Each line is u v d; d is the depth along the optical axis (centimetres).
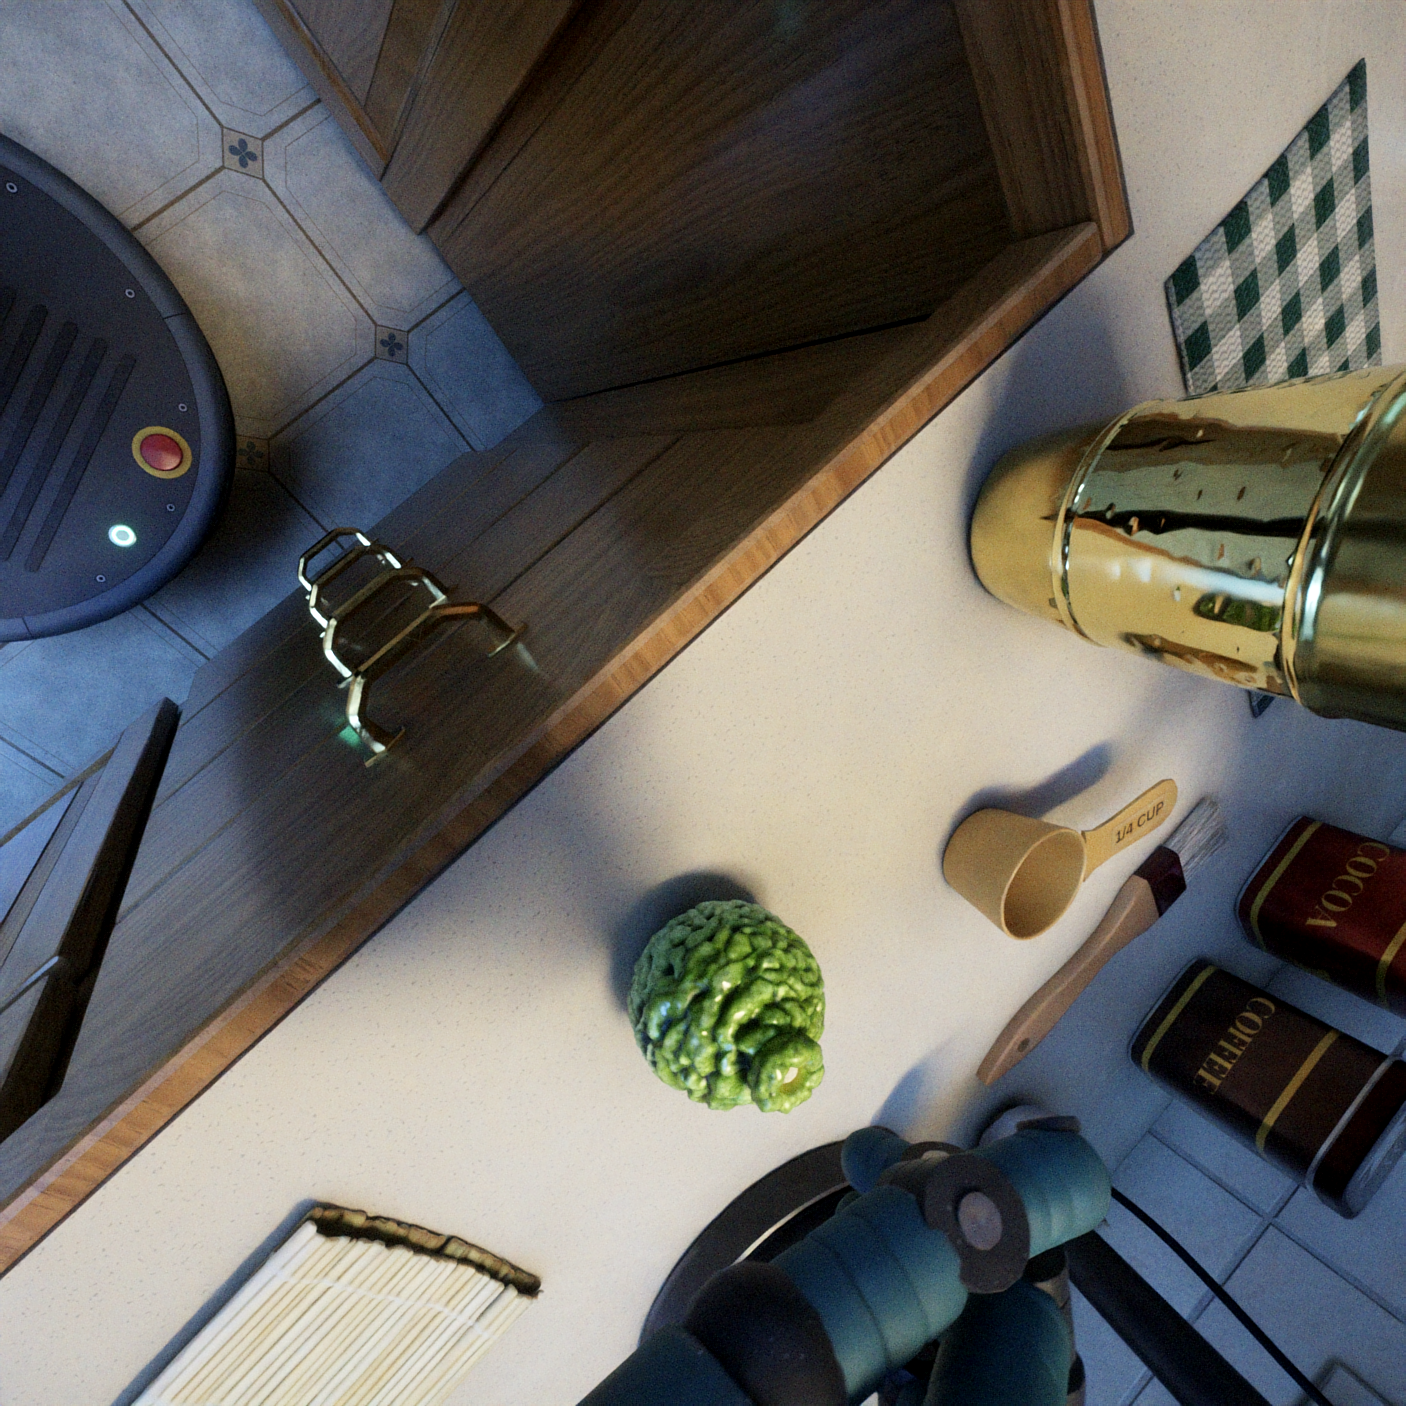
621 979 27.7
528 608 37.2
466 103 56.2
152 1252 22.4
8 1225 20.2
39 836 67.6
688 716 25.3
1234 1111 45.8
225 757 49.7
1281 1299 48.7
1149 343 30.2
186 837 41.8
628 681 23.8
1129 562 22.0
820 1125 36.9
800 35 35.0
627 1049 29.0
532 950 25.4
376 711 39.0
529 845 24.0
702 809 26.9
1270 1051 46.0
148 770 66.3
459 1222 27.7
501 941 24.7
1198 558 20.2
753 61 37.8
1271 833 51.6
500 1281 29.2
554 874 24.8
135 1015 28.9
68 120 76.2
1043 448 25.8
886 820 31.9
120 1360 23.0
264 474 93.5
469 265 82.8
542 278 72.1
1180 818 44.5
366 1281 25.4
